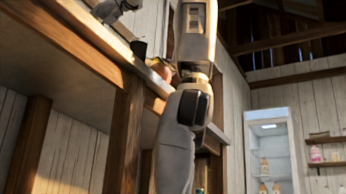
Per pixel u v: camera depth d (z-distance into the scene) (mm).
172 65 1266
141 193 1806
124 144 909
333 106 4267
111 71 919
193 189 8694
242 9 5731
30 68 1022
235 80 4239
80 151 1477
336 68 4399
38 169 1253
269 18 5376
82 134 1505
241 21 5637
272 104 4697
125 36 1932
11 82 1131
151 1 2364
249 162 3905
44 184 1267
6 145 1147
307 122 4353
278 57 5008
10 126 1173
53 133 1347
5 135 1149
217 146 1644
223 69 3807
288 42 3912
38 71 1039
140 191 1815
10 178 1098
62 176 1359
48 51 917
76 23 785
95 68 857
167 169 732
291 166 3592
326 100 4342
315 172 4061
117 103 987
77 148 1463
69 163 1405
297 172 3606
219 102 3640
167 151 746
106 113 1369
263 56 5145
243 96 4510
